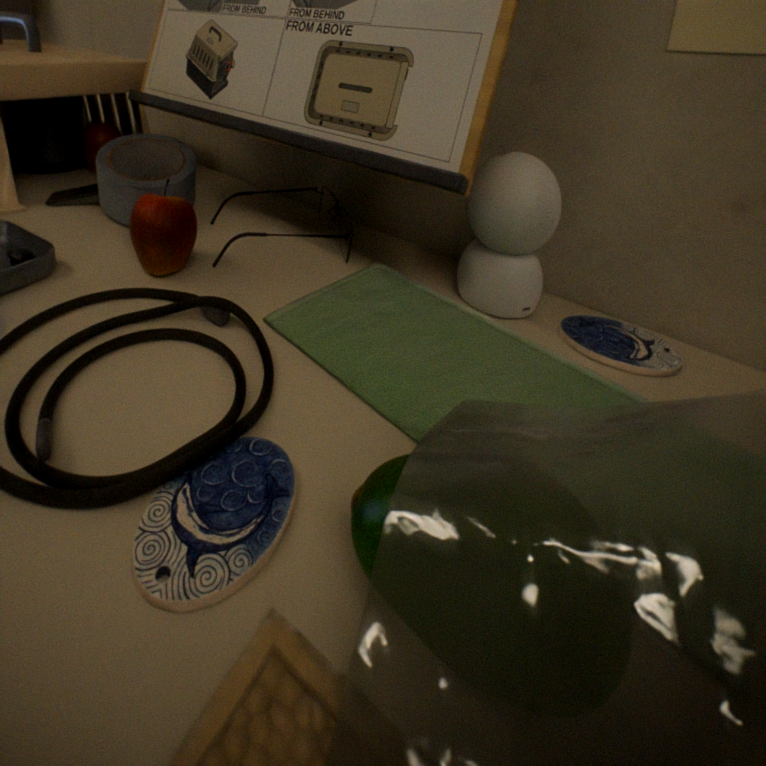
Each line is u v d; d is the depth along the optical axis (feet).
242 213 1.881
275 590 0.643
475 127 1.127
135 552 0.657
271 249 1.604
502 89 1.455
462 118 1.145
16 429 0.824
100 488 0.733
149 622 0.598
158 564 0.645
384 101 1.273
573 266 1.428
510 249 1.264
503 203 1.217
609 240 1.353
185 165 1.758
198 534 0.684
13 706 0.517
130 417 0.897
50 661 0.555
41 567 0.647
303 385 1.013
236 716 0.510
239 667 0.546
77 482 0.741
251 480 0.773
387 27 1.296
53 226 1.641
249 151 2.224
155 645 0.577
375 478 0.620
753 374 1.165
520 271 1.276
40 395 0.931
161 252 1.319
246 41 1.602
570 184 1.388
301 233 1.745
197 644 0.581
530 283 1.280
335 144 1.292
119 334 1.124
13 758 0.482
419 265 1.576
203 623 0.602
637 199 1.291
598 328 1.267
